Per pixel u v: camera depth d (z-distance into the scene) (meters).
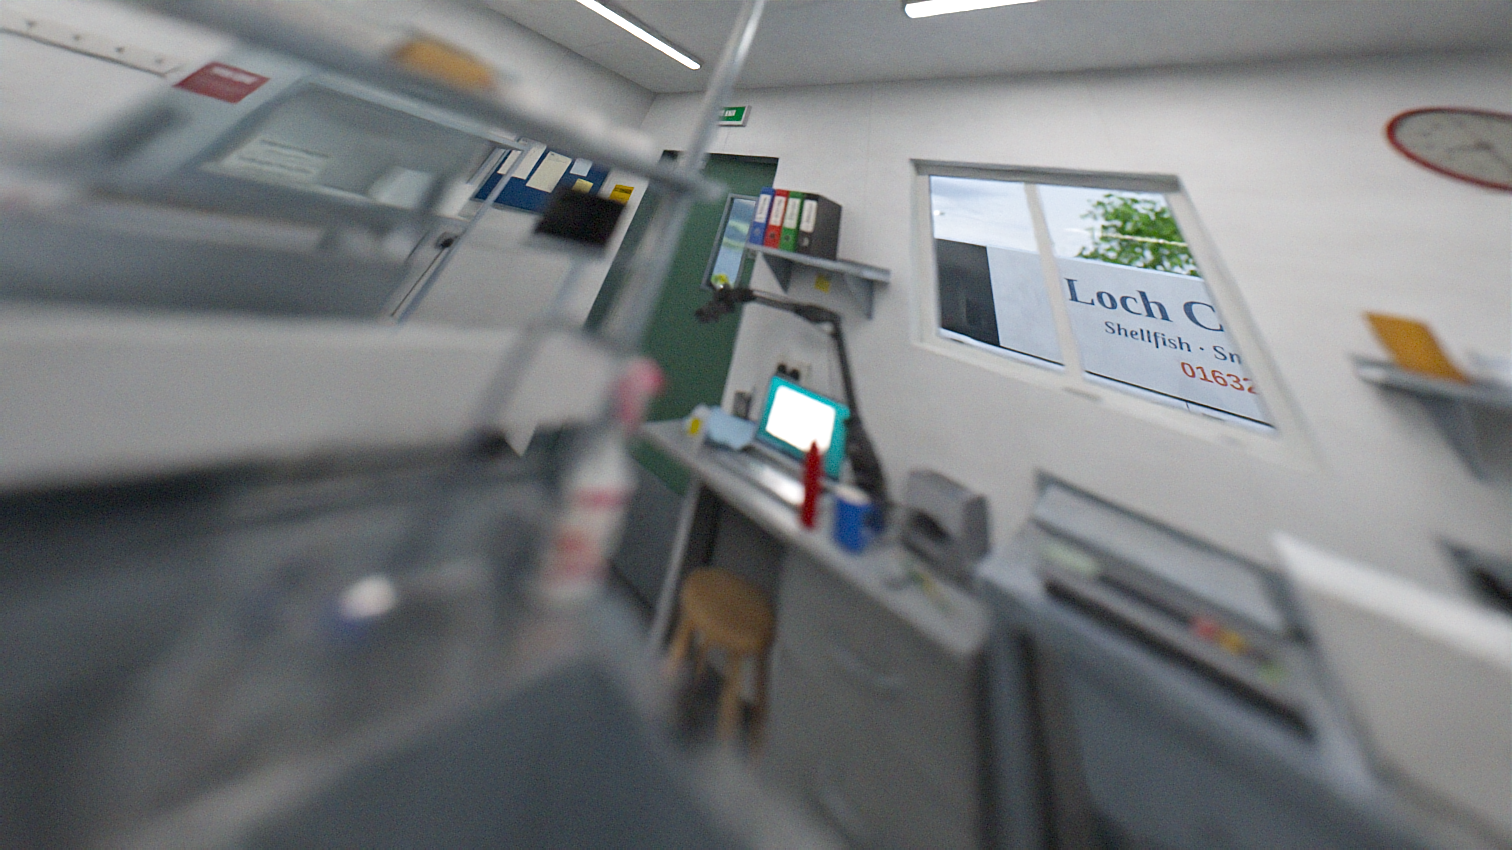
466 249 2.418
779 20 2.193
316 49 0.501
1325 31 1.441
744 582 1.157
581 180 3.049
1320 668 0.745
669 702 0.425
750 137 2.803
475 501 0.541
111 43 1.705
